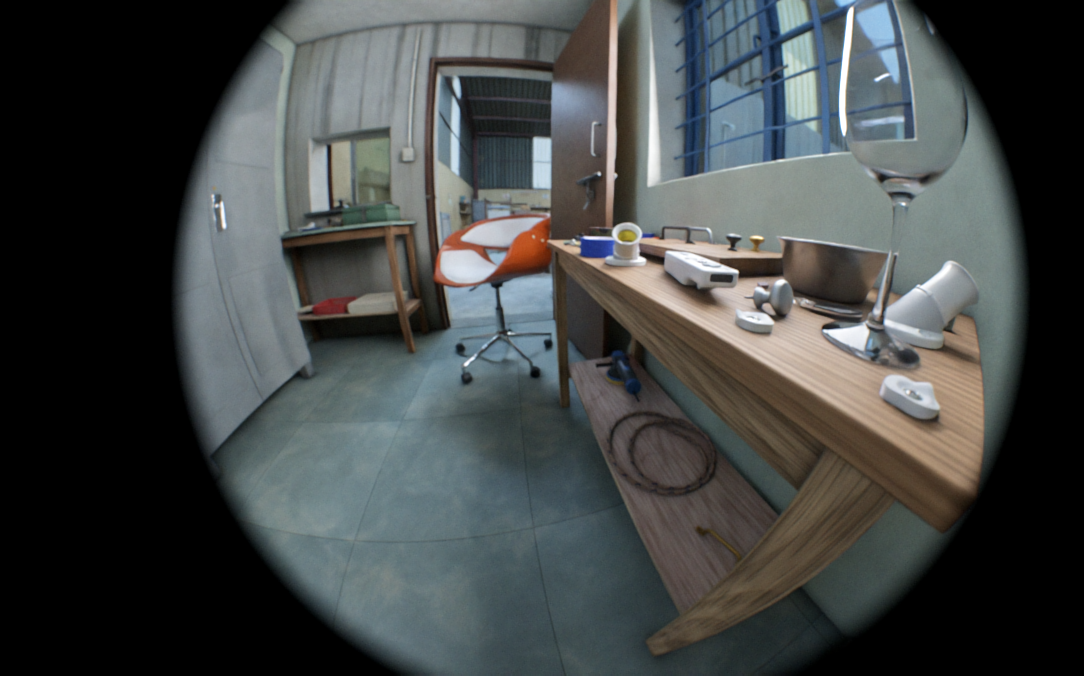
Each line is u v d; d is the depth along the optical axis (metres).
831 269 0.207
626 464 0.590
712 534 0.374
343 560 0.325
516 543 0.517
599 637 0.306
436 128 1.553
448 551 0.457
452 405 1.040
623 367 0.862
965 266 0.170
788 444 0.121
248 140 0.500
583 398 0.853
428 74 1.271
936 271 0.212
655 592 0.404
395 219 1.307
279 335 0.805
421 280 1.683
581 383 0.939
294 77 0.852
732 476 0.531
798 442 0.115
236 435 0.475
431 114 1.397
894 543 0.195
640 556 0.498
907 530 0.184
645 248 0.456
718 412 0.182
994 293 0.130
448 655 0.214
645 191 1.044
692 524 0.423
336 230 1.108
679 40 0.861
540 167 10.710
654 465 0.585
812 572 0.077
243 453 0.431
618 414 0.778
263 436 0.553
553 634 0.307
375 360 1.311
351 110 1.149
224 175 0.418
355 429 0.782
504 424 0.966
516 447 0.856
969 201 0.151
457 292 2.886
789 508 0.103
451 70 1.414
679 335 0.179
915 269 0.244
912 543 0.165
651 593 0.403
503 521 0.575
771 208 0.500
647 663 0.245
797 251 0.237
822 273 0.216
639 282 0.275
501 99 7.299
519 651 0.260
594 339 1.343
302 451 0.587
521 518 0.592
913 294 0.126
